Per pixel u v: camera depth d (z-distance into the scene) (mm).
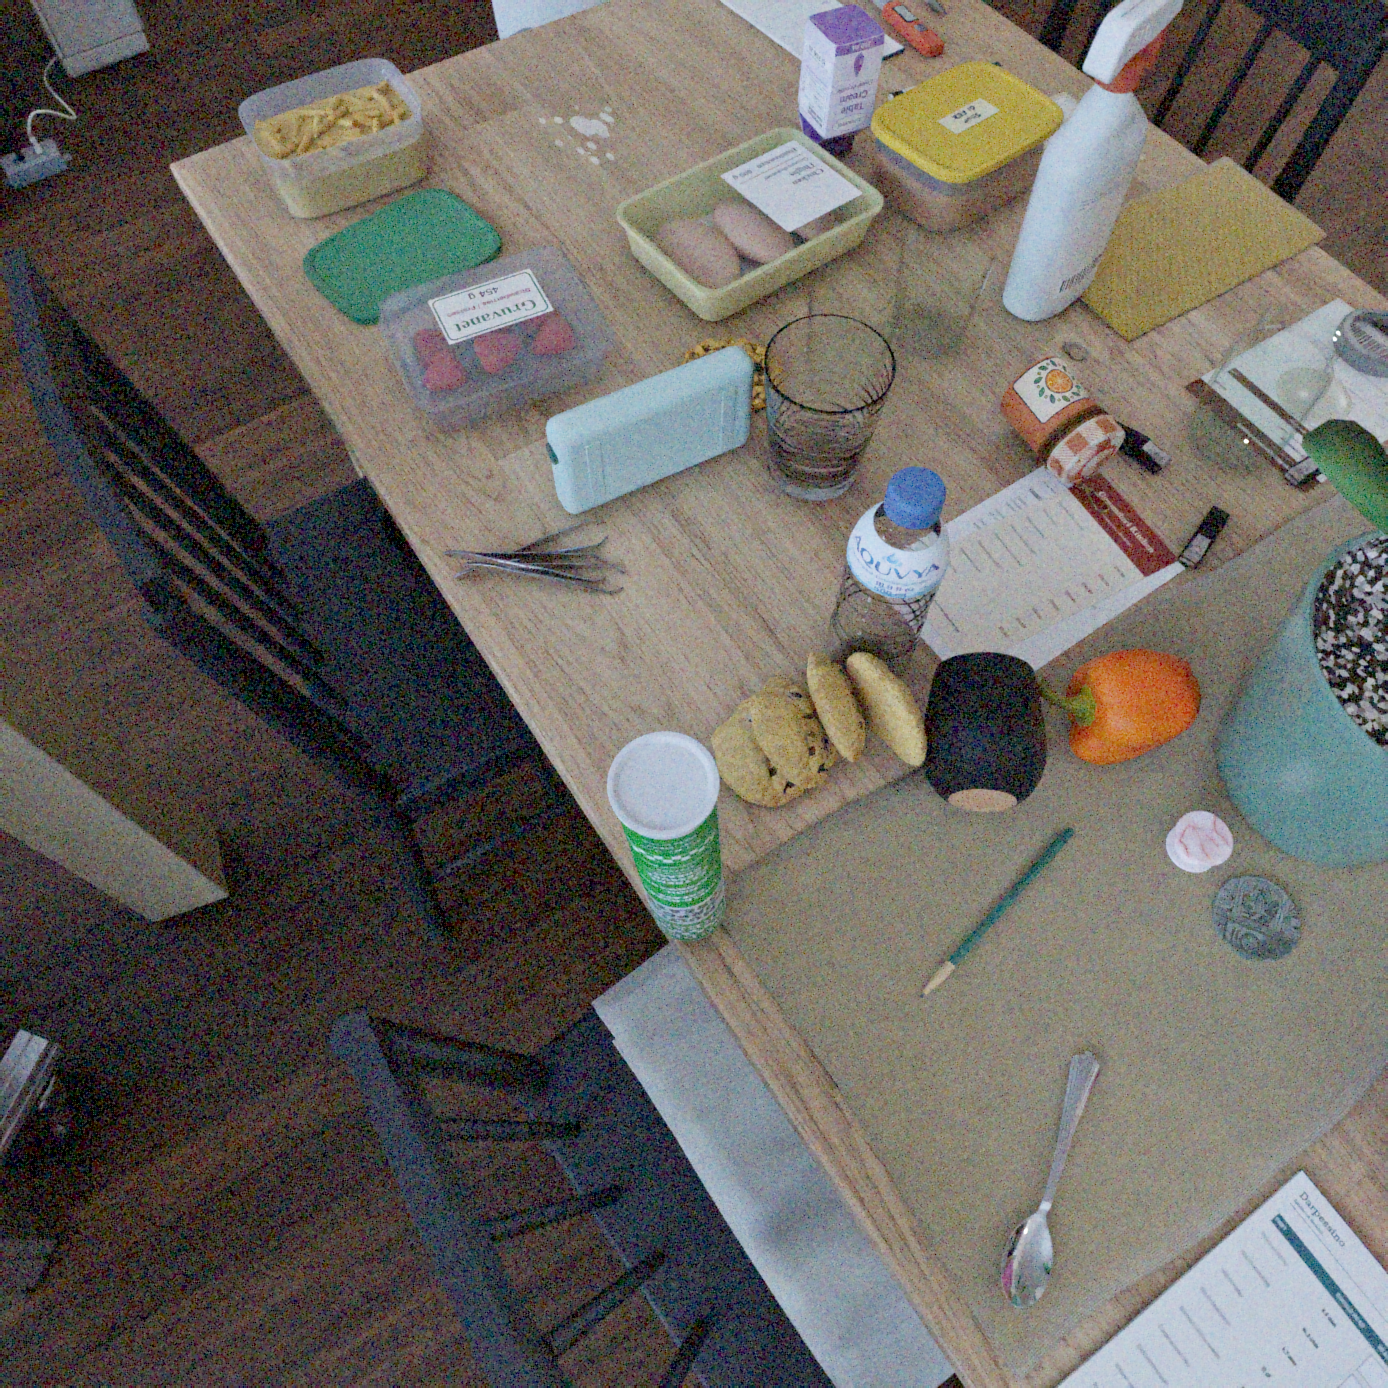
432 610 1147
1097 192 823
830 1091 641
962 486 857
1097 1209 607
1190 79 2361
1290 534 828
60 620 1673
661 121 1079
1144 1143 623
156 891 1368
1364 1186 614
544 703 764
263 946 1431
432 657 1120
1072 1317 581
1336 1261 591
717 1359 823
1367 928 684
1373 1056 645
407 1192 498
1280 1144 622
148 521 1764
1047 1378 570
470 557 798
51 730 1064
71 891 1465
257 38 2424
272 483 1802
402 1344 1212
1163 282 966
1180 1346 572
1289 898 694
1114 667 687
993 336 937
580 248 988
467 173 1040
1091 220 851
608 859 1491
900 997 664
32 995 1397
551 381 909
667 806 475
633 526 837
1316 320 951
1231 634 789
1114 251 983
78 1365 1196
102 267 2057
